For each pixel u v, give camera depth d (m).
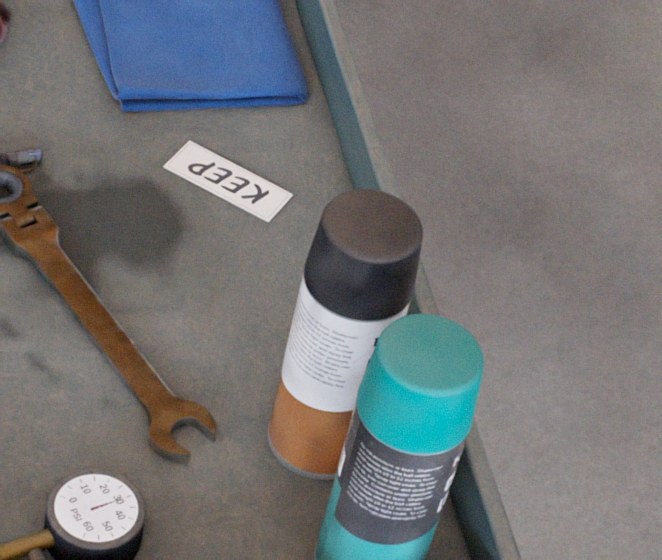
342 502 1.163
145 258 1.382
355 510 1.154
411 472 1.115
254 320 1.359
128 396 1.295
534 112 2.798
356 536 1.167
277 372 1.330
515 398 2.420
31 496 1.227
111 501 1.200
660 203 2.710
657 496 2.351
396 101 2.765
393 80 2.795
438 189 2.655
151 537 1.221
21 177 1.396
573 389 2.447
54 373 1.297
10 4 1.544
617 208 2.688
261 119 1.501
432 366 1.083
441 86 2.803
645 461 2.386
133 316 1.343
